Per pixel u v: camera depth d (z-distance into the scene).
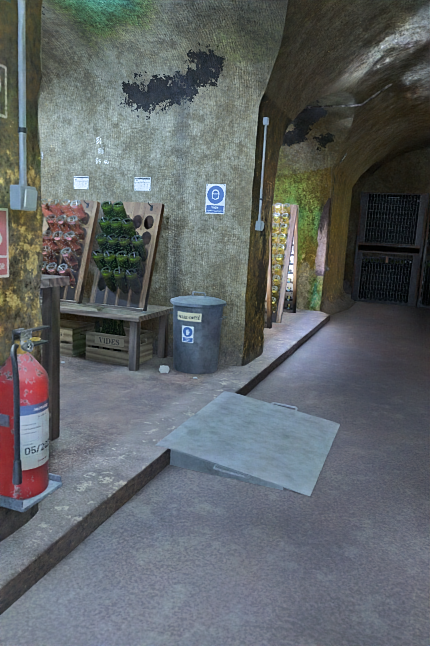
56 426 2.565
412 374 4.580
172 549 1.877
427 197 9.119
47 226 4.407
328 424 3.191
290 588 1.704
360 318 7.715
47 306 2.442
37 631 1.466
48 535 1.777
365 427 3.214
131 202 4.174
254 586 1.704
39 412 1.559
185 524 2.040
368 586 1.736
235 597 1.647
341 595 1.684
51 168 4.542
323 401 3.680
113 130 4.274
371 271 9.645
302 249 7.587
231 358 4.196
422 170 10.211
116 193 4.348
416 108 6.989
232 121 3.916
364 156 8.464
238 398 3.372
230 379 3.799
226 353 4.205
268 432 2.917
